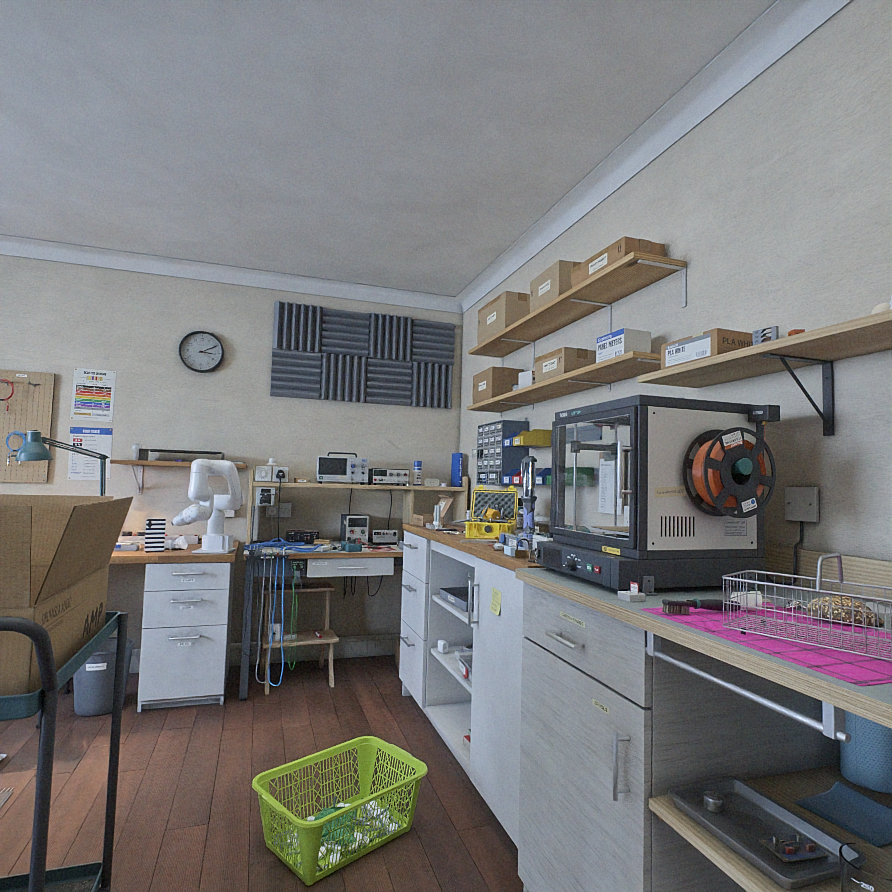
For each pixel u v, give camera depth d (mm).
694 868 1068
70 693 2878
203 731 2494
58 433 3155
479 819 1900
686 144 1884
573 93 1826
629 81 1765
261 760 2254
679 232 1897
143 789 2023
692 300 1823
